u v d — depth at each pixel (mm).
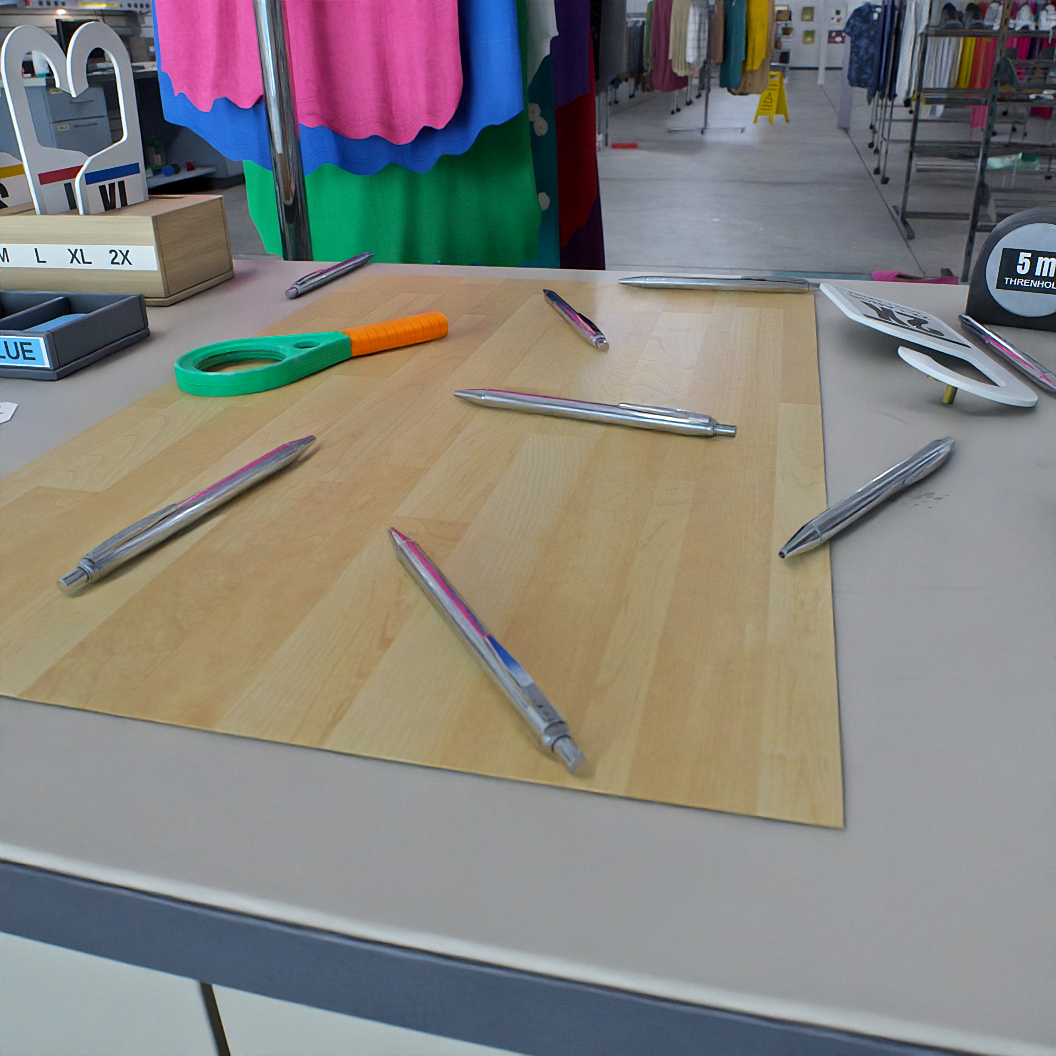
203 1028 281
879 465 388
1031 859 201
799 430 420
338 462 398
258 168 1245
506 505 359
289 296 656
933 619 286
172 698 256
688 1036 177
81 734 245
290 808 220
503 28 982
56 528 349
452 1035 195
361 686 260
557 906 194
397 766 233
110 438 428
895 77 6516
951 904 191
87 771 232
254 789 226
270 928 193
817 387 471
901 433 418
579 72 1363
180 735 244
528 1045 190
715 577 308
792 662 266
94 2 6107
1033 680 257
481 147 1179
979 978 176
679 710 248
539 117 1356
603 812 217
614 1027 181
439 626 286
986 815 213
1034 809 214
